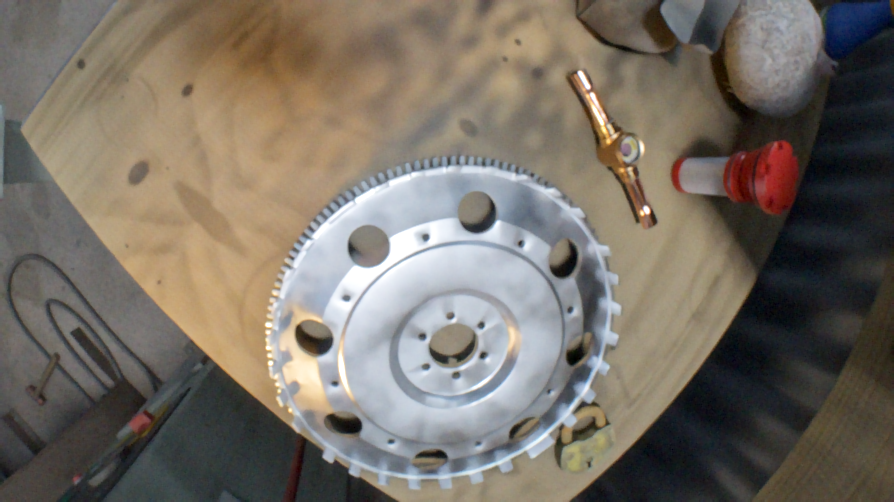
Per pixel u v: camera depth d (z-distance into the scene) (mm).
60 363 1204
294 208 303
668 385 247
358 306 259
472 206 289
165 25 329
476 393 249
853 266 162
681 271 260
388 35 308
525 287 248
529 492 251
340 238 274
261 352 293
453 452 239
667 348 253
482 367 254
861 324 112
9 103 1327
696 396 292
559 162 285
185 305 304
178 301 304
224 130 314
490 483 258
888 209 133
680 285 259
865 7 135
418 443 243
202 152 314
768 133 258
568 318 243
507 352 253
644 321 260
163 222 312
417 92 302
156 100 323
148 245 312
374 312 258
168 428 423
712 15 229
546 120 289
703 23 238
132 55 330
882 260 117
